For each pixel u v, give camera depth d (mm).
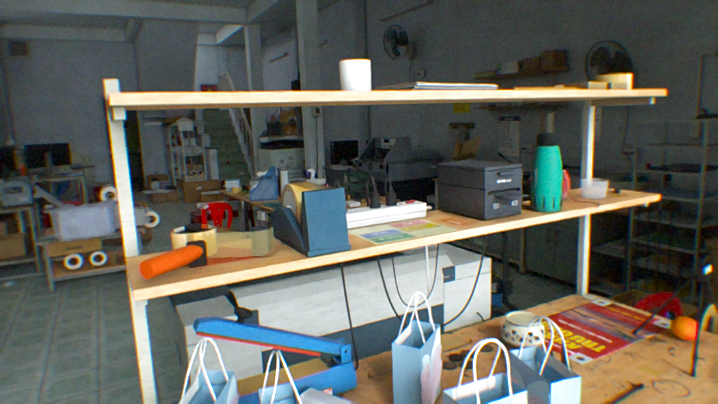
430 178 6147
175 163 11122
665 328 1379
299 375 1078
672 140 3707
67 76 10743
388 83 7170
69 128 10888
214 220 5267
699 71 3472
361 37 7597
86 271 4586
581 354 1252
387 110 7279
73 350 3272
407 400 1007
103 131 11212
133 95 710
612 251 3709
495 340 803
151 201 9632
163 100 731
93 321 3759
